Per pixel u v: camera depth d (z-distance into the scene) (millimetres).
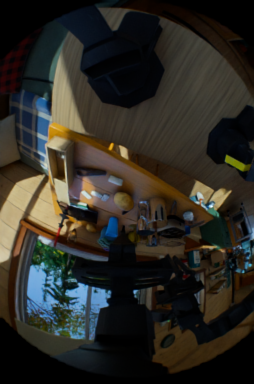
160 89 218
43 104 320
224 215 2177
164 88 214
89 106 262
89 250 696
